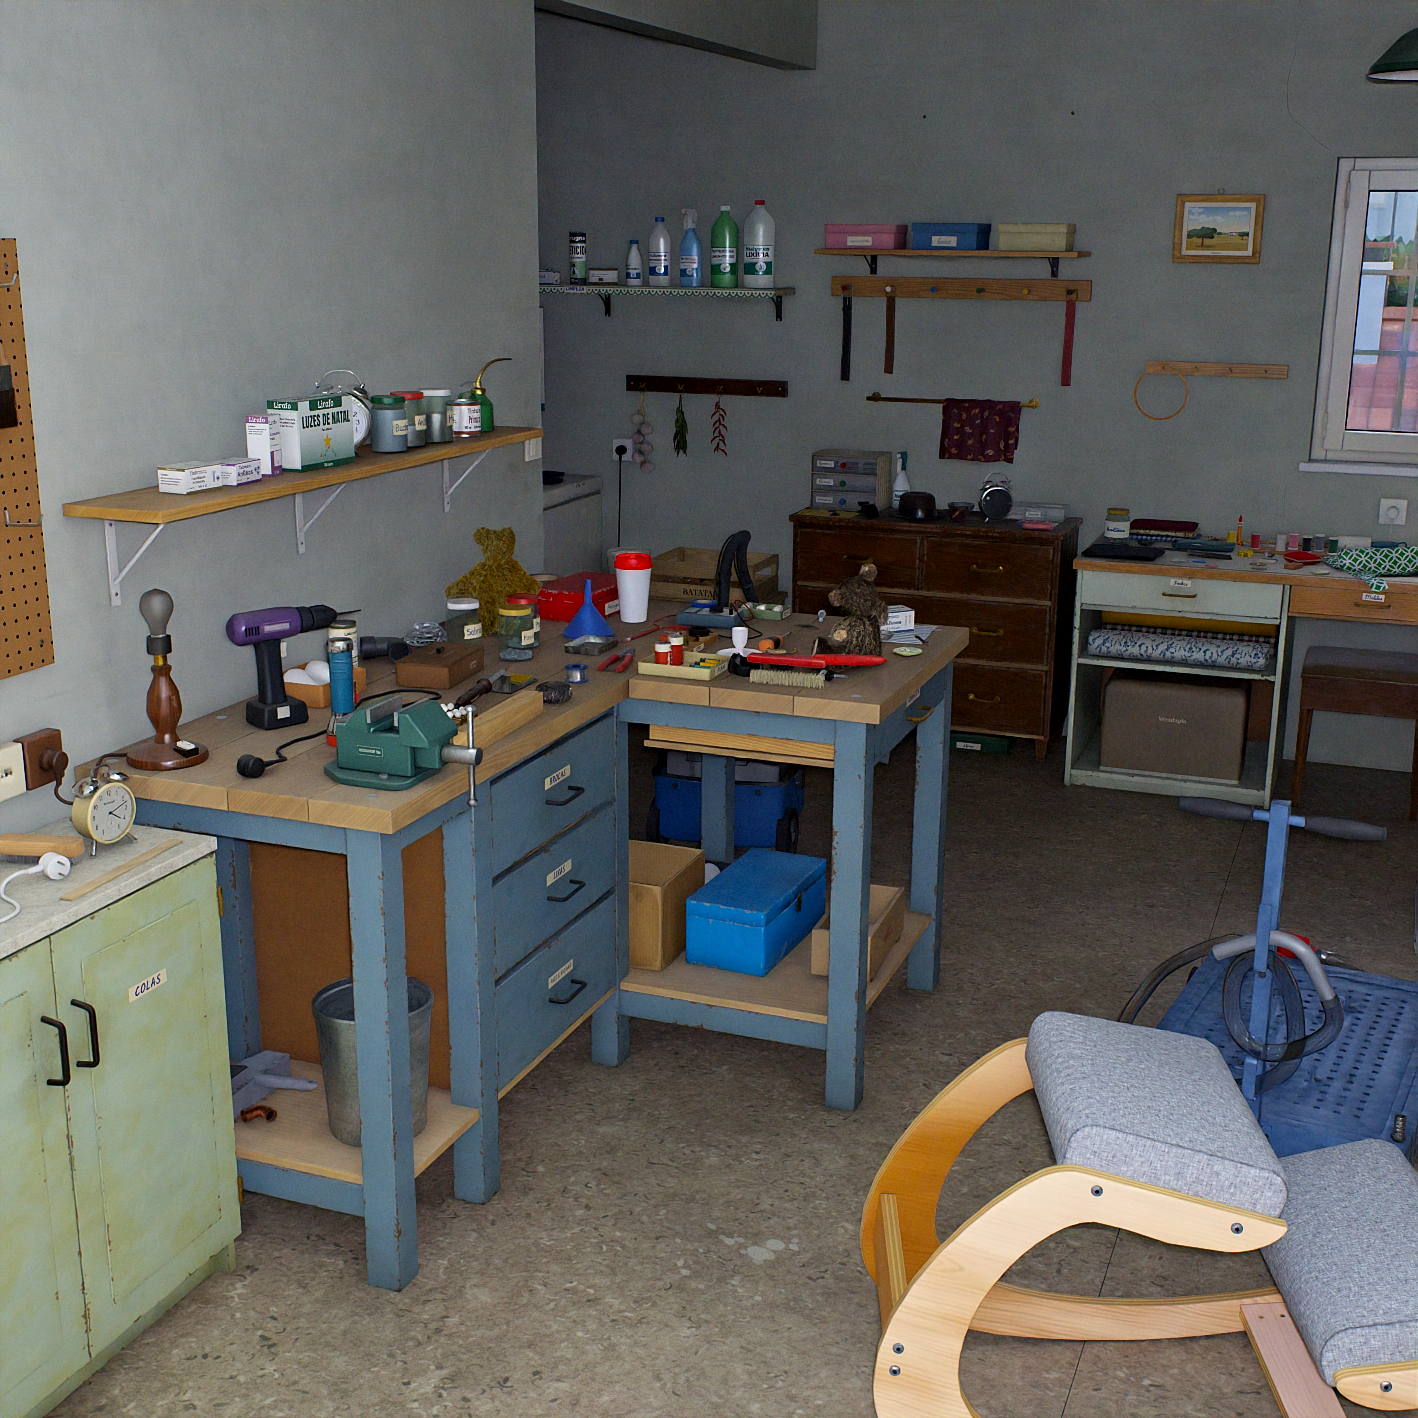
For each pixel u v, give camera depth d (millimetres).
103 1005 2681
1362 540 5818
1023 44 5939
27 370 2785
